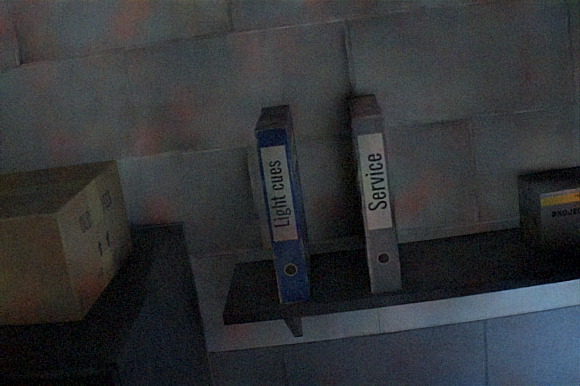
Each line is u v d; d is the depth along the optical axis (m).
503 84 1.449
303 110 1.471
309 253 1.475
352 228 1.527
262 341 1.592
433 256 1.439
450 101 1.460
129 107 1.476
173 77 1.460
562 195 1.308
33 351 1.022
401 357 1.596
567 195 1.309
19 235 1.076
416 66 1.445
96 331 1.065
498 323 1.573
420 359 1.596
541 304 1.560
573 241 1.330
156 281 1.237
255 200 1.517
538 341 1.582
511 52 1.434
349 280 1.389
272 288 1.401
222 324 1.585
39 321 1.110
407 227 1.524
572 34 1.421
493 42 1.430
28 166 1.510
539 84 1.447
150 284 1.212
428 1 1.414
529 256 1.370
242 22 1.432
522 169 1.490
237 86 1.462
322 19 1.427
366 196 1.276
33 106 1.479
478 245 1.458
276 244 1.300
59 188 1.195
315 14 1.425
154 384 1.135
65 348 1.022
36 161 1.507
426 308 1.567
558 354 1.589
